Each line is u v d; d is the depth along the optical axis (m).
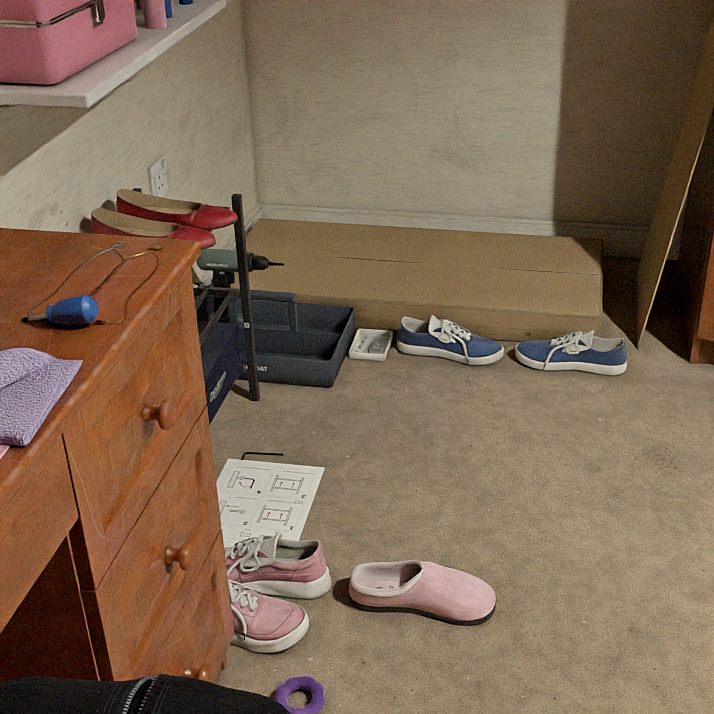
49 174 1.922
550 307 2.593
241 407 2.408
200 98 2.647
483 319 2.614
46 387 1.035
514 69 2.839
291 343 2.582
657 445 2.242
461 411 2.372
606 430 2.294
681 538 1.987
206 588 1.569
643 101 2.812
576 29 2.753
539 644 1.768
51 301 1.231
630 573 1.909
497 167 2.988
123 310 1.207
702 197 2.546
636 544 1.975
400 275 2.764
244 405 2.415
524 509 2.071
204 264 2.549
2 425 0.983
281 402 2.422
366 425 2.334
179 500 1.415
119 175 2.216
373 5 2.828
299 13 2.880
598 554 1.954
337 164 3.082
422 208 3.098
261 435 2.311
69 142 1.987
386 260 2.845
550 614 1.826
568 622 1.809
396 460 2.220
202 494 1.507
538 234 3.050
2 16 1.446
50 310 1.166
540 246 2.896
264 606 1.780
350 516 2.066
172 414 1.252
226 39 2.800
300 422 2.350
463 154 2.989
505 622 1.813
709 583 1.882
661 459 2.200
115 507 1.212
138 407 1.242
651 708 1.648
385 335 2.662
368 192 3.107
